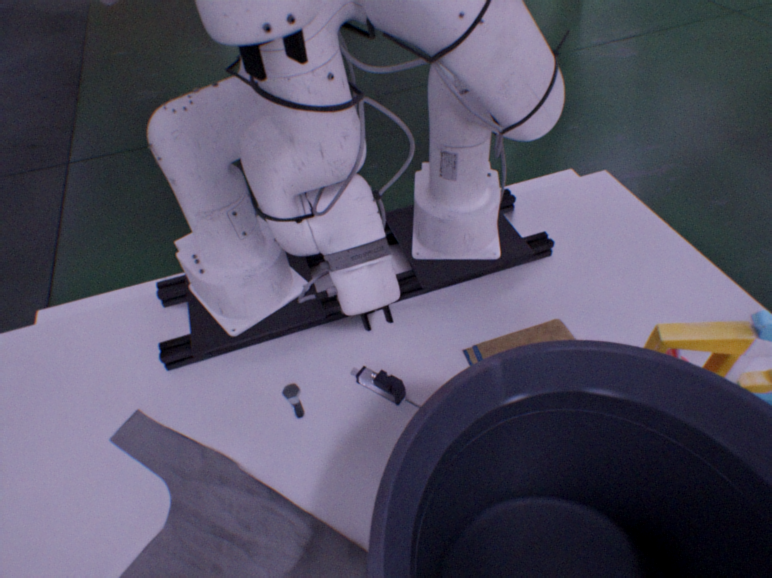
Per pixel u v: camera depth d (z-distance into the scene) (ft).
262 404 2.105
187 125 1.680
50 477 1.949
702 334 1.469
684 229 6.212
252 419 2.061
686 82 8.610
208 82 9.683
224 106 1.733
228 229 1.966
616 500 1.639
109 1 0.802
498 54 1.361
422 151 7.702
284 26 0.936
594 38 9.991
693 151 7.281
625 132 7.716
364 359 2.227
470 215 2.281
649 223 2.713
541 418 1.453
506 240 2.515
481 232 2.355
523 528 1.715
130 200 7.271
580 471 1.628
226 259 2.067
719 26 9.974
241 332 2.214
